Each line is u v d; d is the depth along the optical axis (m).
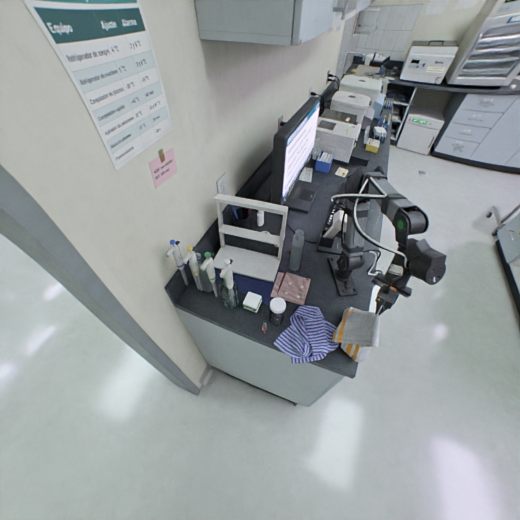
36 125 0.356
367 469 1.275
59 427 1.381
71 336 1.736
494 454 1.329
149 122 0.553
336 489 1.223
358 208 0.771
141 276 0.721
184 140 0.701
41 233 0.398
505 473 1.287
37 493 1.223
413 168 3.266
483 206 2.780
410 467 1.280
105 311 0.604
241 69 0.837
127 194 0.573
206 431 1.397
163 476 1.250
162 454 1.312
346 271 0.942
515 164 3.139
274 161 0.927
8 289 1.984
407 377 1.586
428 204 2.765
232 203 0.865
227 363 1.306
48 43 0.347
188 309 0.912
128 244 0.630
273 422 1.436
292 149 0.959
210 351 1.256
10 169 0.345
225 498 1.198
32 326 1.777
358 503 1.190
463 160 3.389
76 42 0.371
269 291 0.958
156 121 0.572
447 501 1.208
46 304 1.898
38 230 0.392
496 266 2.194
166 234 0.776
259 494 1.210
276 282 0.980
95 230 0.517
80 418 1.410
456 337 1.756
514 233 2.102
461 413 1.442
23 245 0.469
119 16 0.416
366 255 1.077
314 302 0.935
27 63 0.333
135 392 1.519
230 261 0.695
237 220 1.066
